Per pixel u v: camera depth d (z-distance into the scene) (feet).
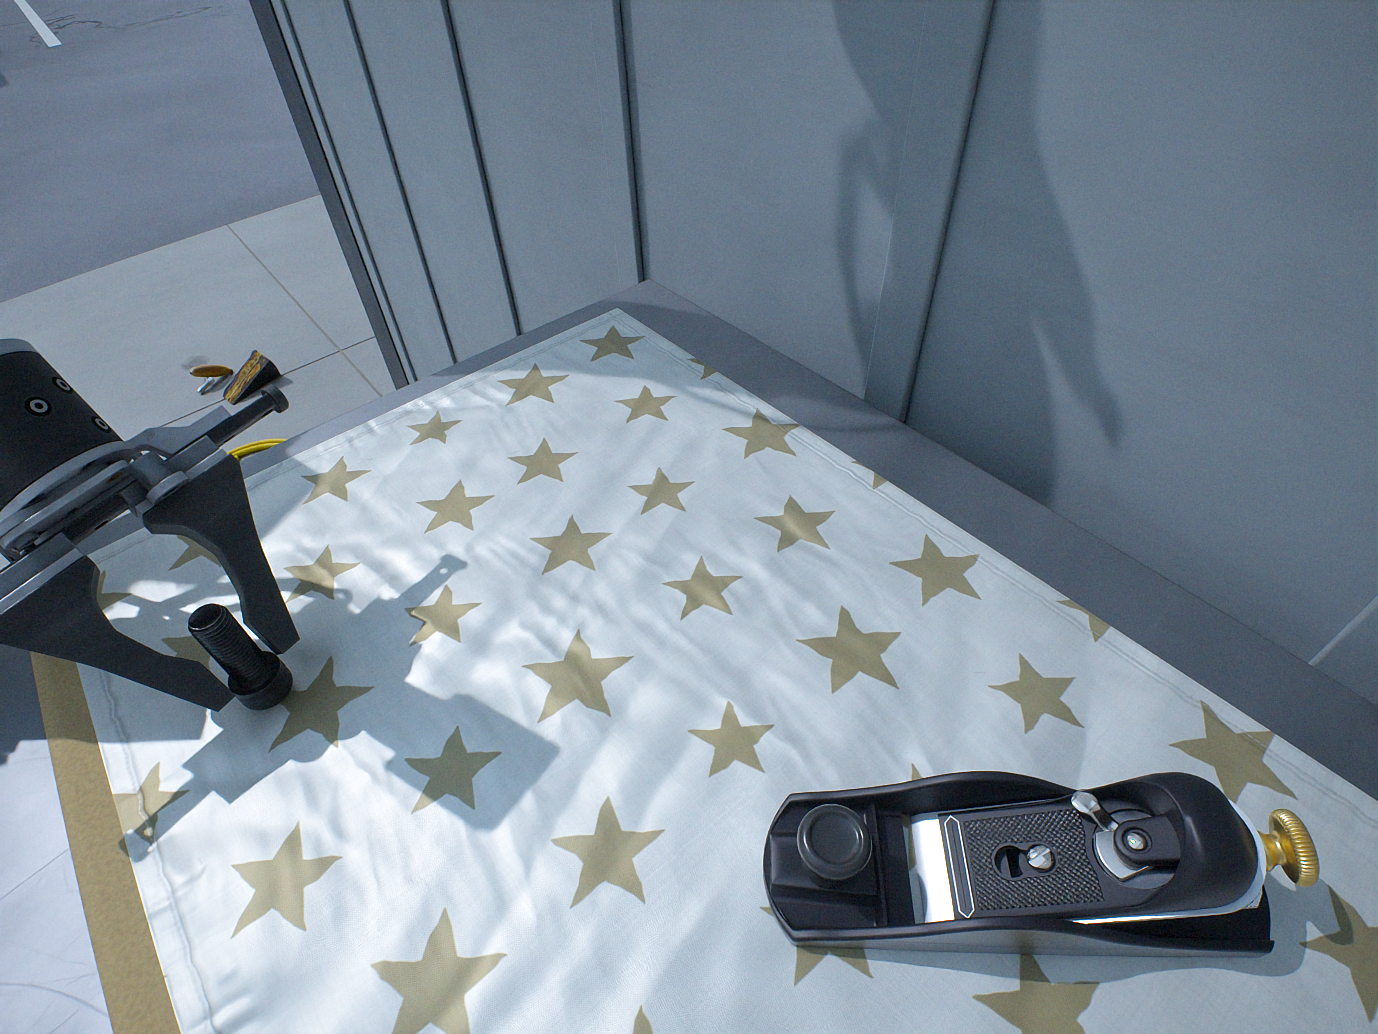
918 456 1.348
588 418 1.458
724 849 0.864
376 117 3.207
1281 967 0.744
